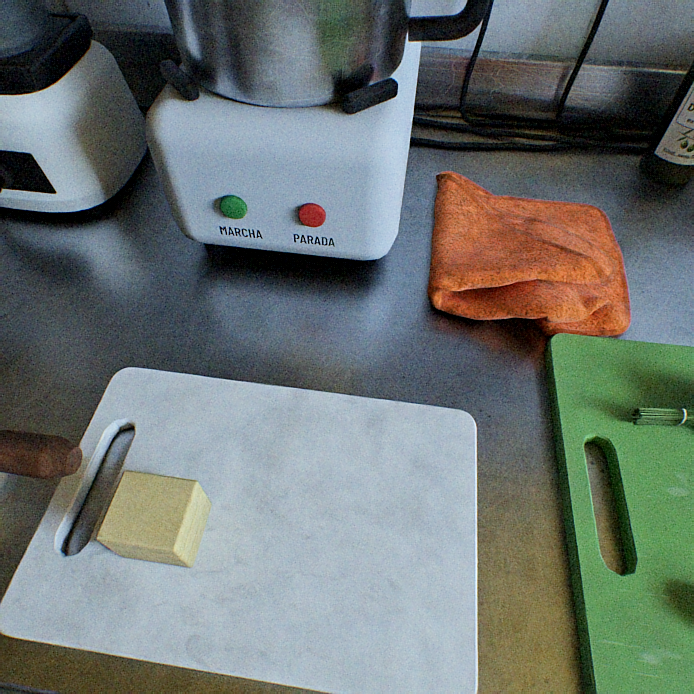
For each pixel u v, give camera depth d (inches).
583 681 12.29
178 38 15.57
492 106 26.20
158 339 18.22
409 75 17.89
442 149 25.28
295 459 14.95
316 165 15.85
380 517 13.98
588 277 17.88
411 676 11.82
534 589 13.49
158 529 12.01
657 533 13.79
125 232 21.52
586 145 25.60
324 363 17.68
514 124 26.37
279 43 13.89
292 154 15.74
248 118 15.56
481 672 12.38
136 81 27.90
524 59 24.28
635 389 16.47
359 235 17.89
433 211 22.50
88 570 13.11
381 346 18.13
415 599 12.78
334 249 18.62
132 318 18.78
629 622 12.52
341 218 17.39
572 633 12.89
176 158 16.39
